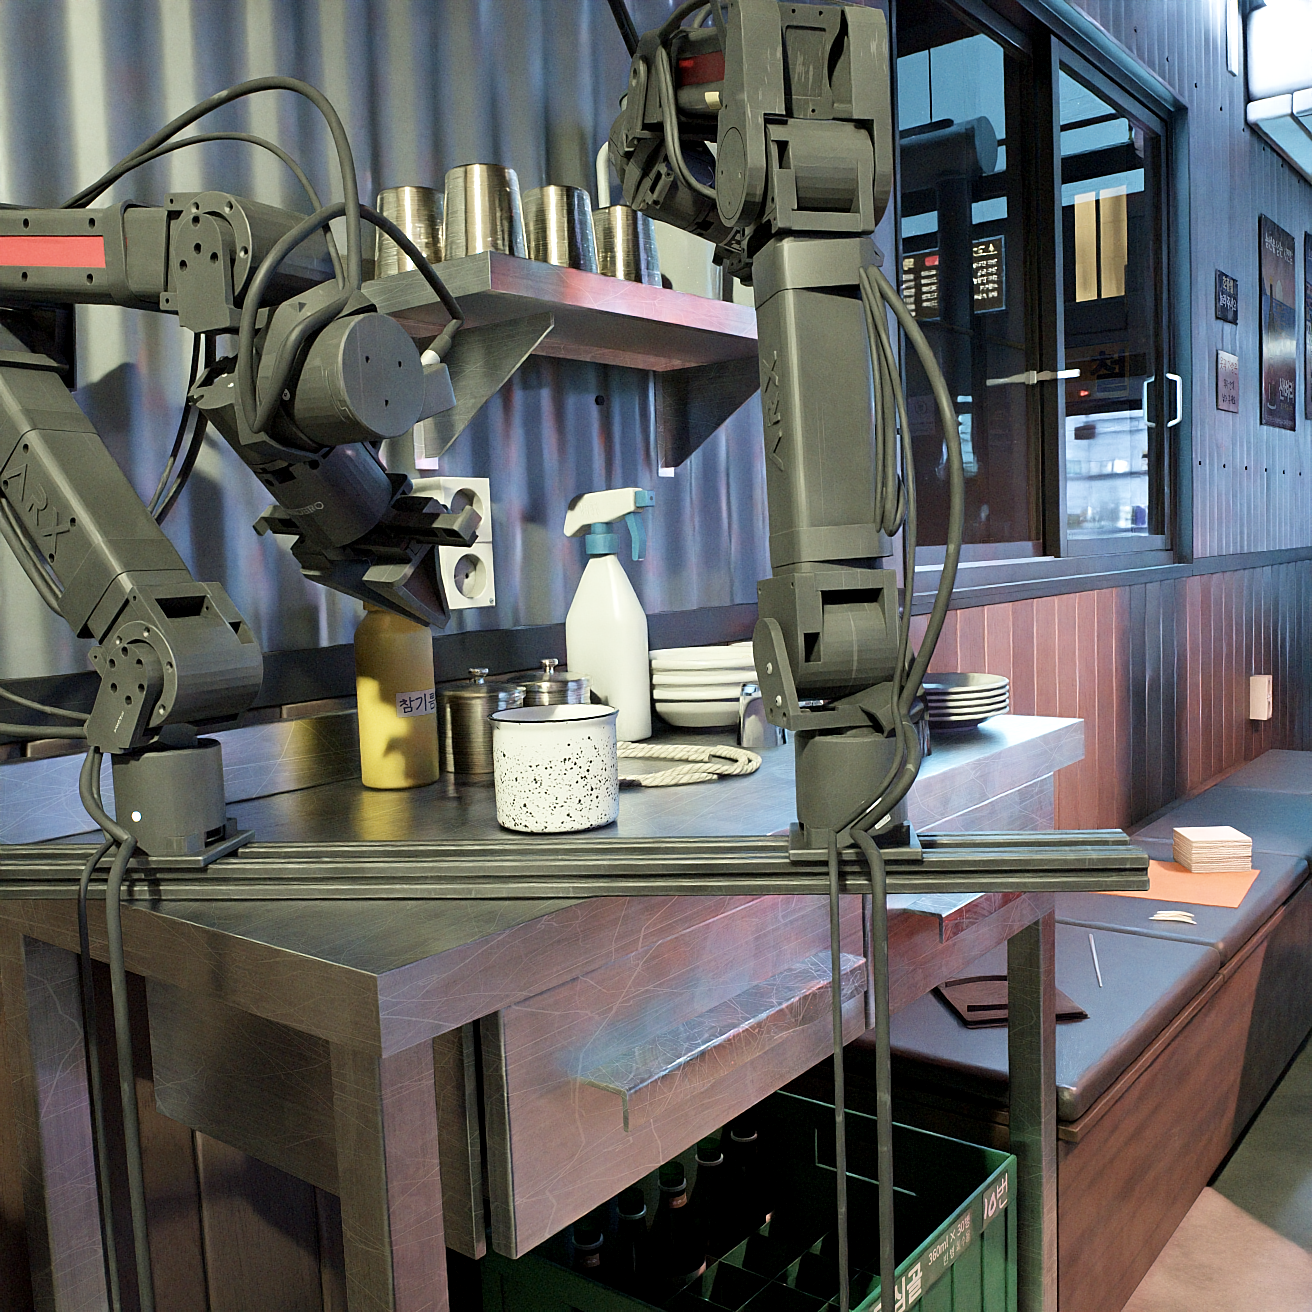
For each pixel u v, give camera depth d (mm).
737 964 815
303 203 1067
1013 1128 1307
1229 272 3332
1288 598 3940
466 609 1240
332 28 1090
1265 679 3556
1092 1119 1414
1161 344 3030
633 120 904
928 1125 1488
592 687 1244
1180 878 2191
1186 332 3063
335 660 1099
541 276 1004
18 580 893
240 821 931
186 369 995
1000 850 675
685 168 787
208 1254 1014
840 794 668
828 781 670
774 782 1003
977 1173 1313
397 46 1148
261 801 1007
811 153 677
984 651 2155
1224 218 3313
